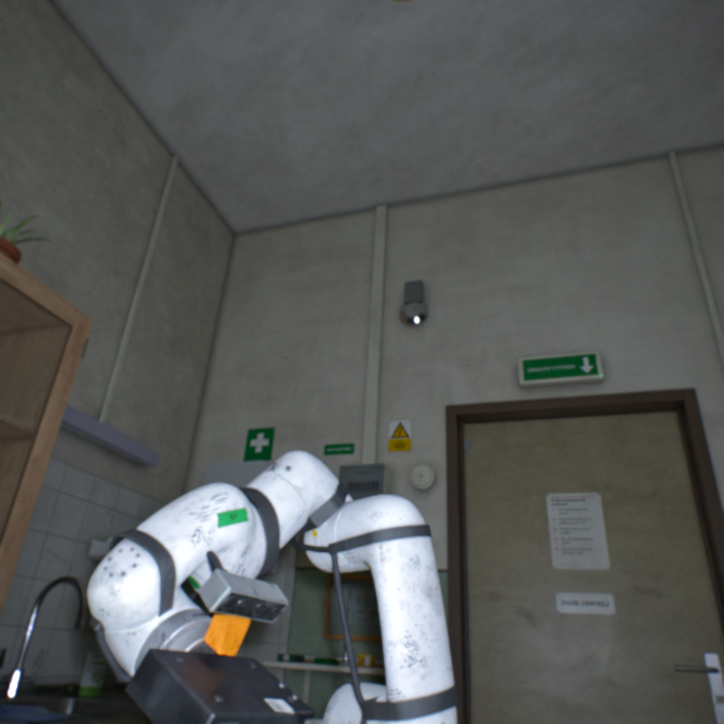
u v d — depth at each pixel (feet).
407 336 9.258
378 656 7.245
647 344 7.969
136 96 8.833
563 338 8.400
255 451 9.169
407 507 2.060
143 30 7.870
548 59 7.914
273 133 9.320
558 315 8.591
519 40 7.696
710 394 7.415
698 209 8.657
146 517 8.310
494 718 6.869
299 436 9.048
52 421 5.172
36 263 6.925
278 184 10.338
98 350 7.758
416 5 7.359
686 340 7.825
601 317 8.362
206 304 10.400
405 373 8.962
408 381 8.882
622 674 6.672
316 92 8.590
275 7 7.485
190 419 9.602
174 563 1.674
